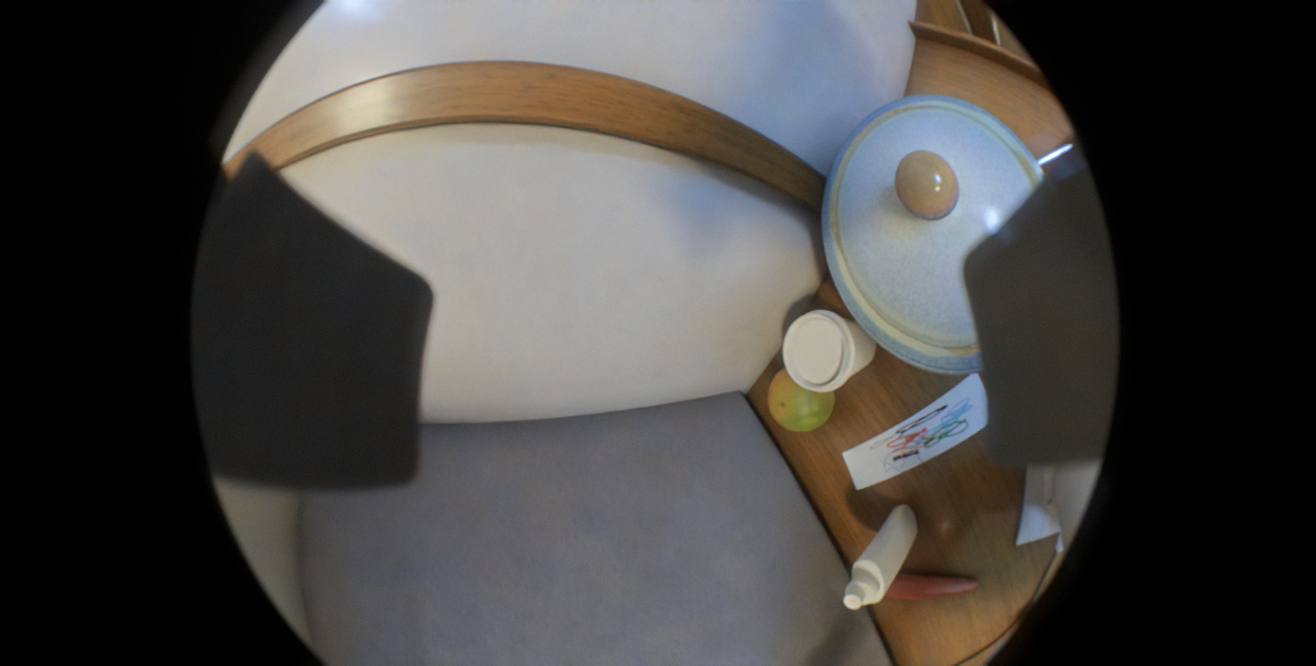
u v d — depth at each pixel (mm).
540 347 259
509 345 243
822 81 149
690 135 154
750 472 358
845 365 221
